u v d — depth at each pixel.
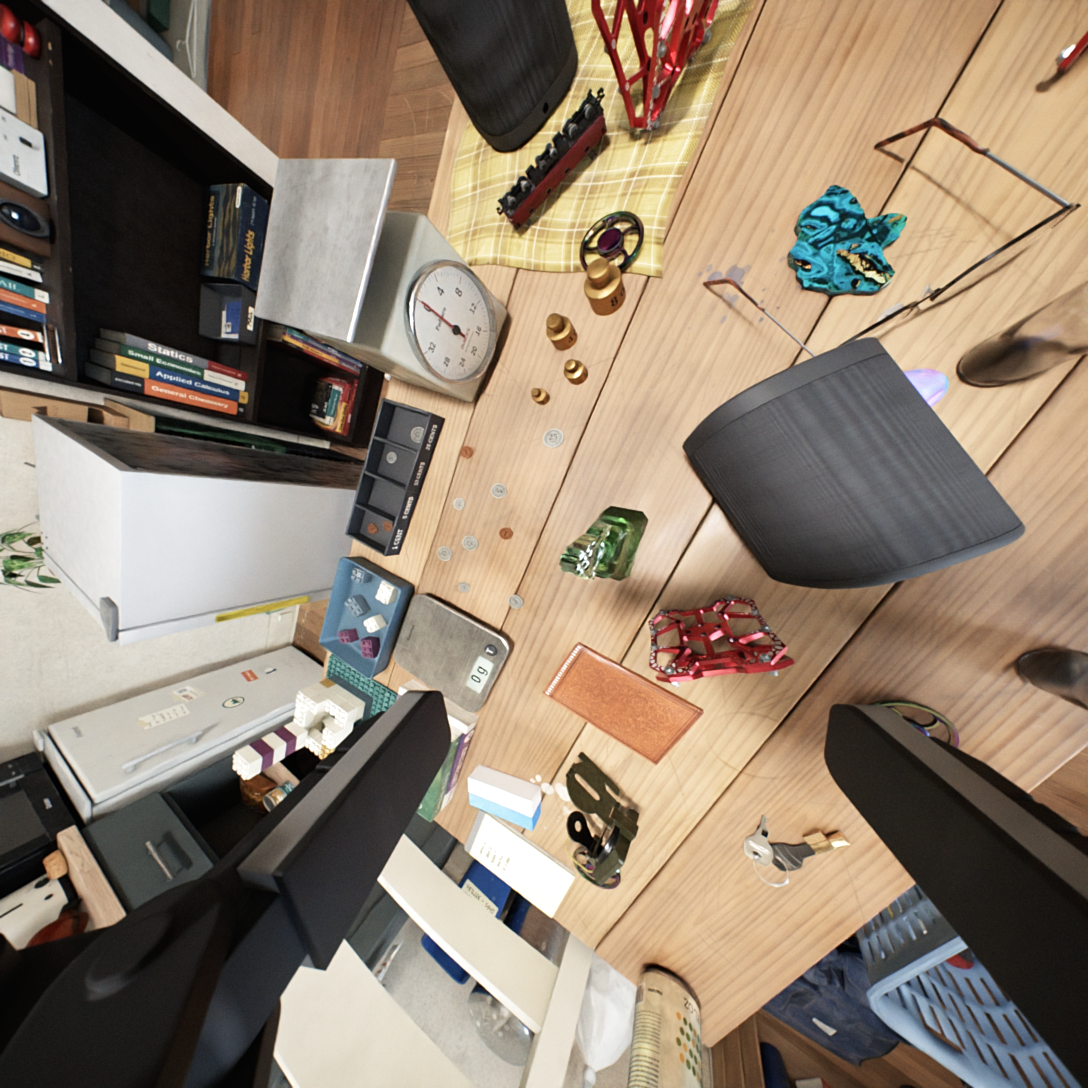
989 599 0.221
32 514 0.973
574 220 0.298
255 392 1.041
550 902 0.407
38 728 1.204
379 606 0.473
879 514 0.155
